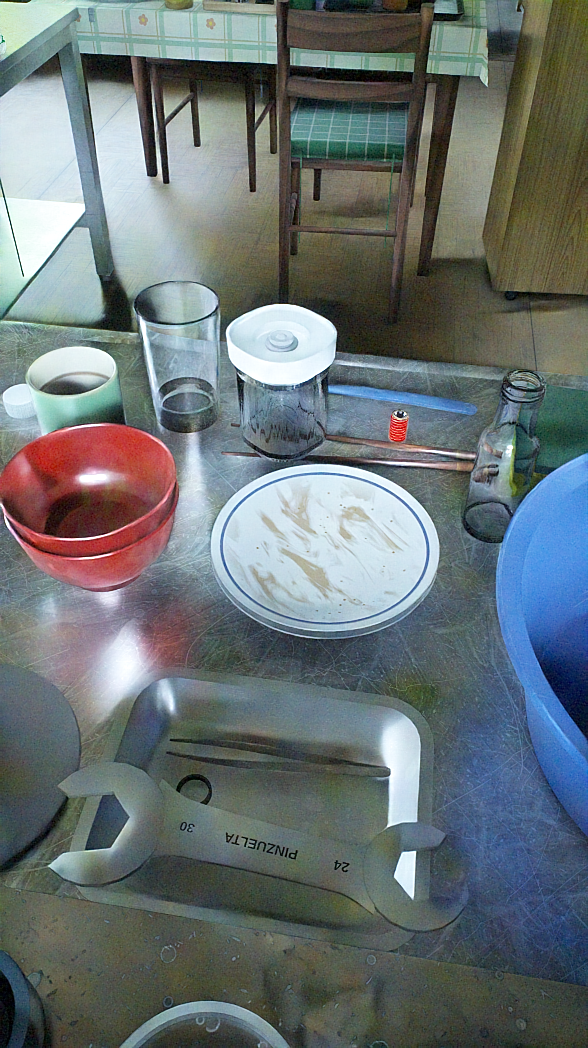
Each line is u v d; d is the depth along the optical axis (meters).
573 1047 0.295
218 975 0.311
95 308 2.505
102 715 0.518
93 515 0.598
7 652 0.553
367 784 0.486
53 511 0.595
